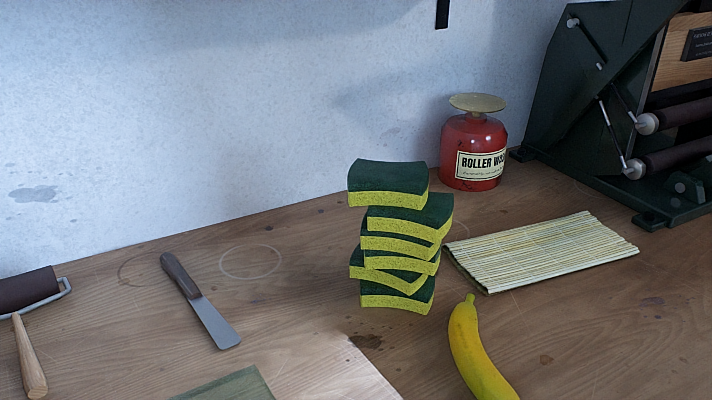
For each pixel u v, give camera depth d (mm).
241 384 591
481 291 723
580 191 957
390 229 639
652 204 877
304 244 813
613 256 779
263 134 839
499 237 815
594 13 880
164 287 727
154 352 629
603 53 883
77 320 672
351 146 926
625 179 948
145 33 701
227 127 806
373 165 665
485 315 687
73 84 686
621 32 848
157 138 764
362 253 700
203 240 820
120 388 585
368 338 651
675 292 728
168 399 573
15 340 643
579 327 670
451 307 699
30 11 633
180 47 728
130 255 786
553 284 740
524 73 1047
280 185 892
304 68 826
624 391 588
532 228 835
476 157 919
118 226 790
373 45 865
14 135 678
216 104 784
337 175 938
